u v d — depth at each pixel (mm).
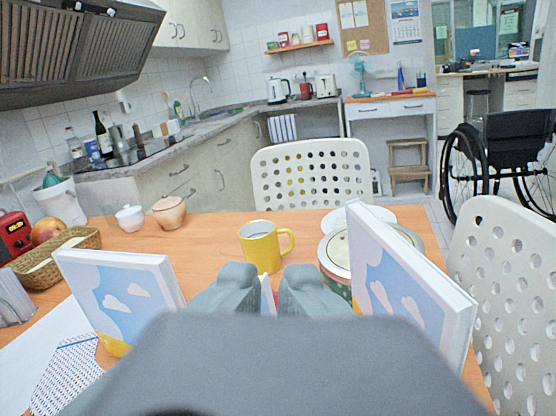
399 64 2219
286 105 2335
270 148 1218
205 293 114
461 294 205
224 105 2880
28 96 1042
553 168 1957
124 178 1144
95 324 431
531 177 2281
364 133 2634
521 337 416
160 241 853
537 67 3113
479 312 545
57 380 420
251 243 592
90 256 368
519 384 395
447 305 199
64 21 975
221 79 2779
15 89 968
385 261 296
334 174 1197
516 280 453
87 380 415
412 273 244
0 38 832
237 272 120
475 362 348
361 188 1143
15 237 868
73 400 54
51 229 857
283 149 1224
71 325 547
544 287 389
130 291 359
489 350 494
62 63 1088
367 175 1109
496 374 459
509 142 1529
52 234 854
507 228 484
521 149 1555
